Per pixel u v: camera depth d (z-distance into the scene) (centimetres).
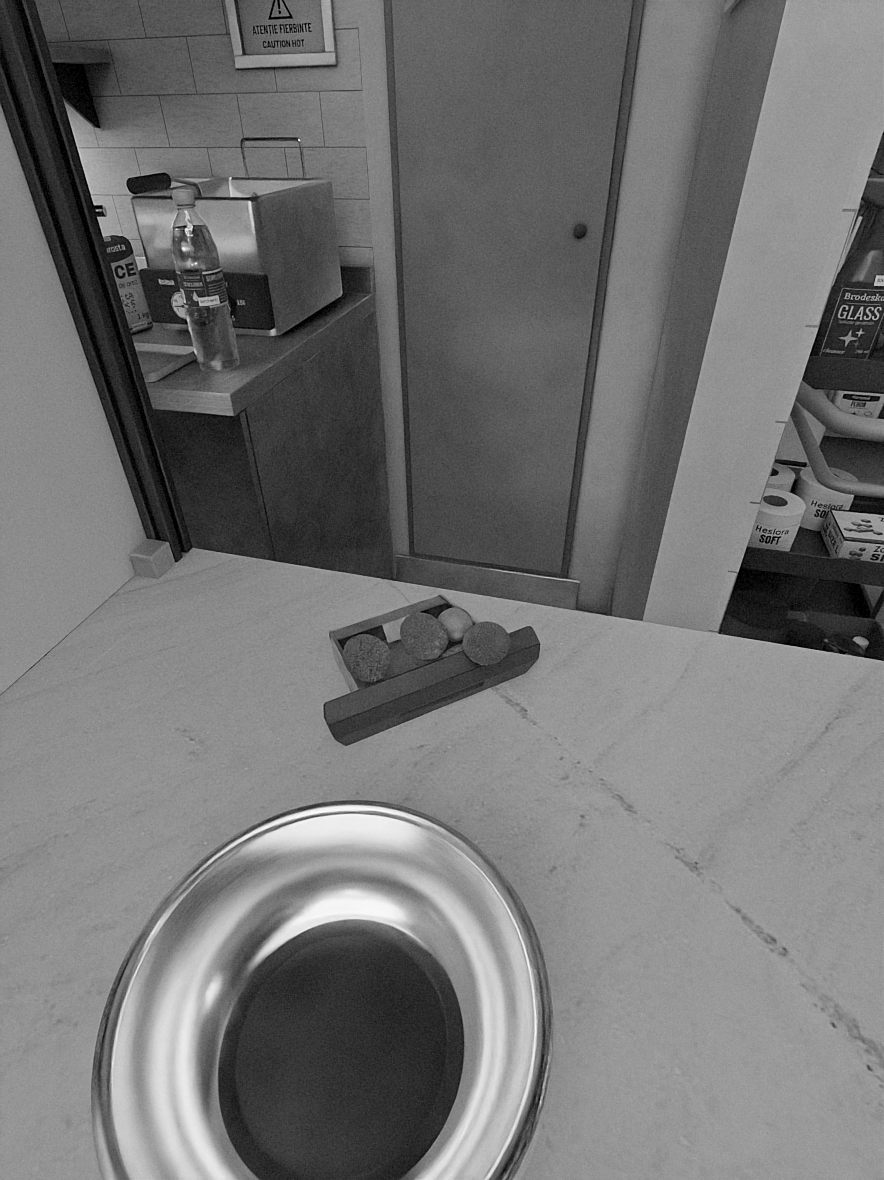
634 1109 30.6
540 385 163.8
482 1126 26.2
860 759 46.2
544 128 132.6
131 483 62.4
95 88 152.5
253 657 55.7
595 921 37.5
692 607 87.6
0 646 51.9
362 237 156.2
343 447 158.4
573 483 178.1
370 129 142.6
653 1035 32.9
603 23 120.9
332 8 131.6
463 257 151.0
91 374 56.3
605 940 36.7
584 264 145.2
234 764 46.8
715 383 70.2
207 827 42.8
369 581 64.2
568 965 35.6
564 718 49.7
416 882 33.8
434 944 32.8
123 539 63.3
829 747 47.1
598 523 184.6
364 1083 28.4
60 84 145.2
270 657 55.7
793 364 67.1
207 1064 28.8
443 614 50.8
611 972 35.3
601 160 133.2
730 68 87.9
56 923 37.9
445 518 195.1
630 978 35.1
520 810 43.4
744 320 66.0
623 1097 30.9
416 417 178.1
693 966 35.5
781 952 36.0
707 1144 29.5
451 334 162.2
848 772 45.4
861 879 39.2
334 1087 28.3
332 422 149.9
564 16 121.7
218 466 120.3
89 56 142.6
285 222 125.2
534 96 129.9
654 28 120.9
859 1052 32.2
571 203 139.0
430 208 146.8
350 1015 30.6
